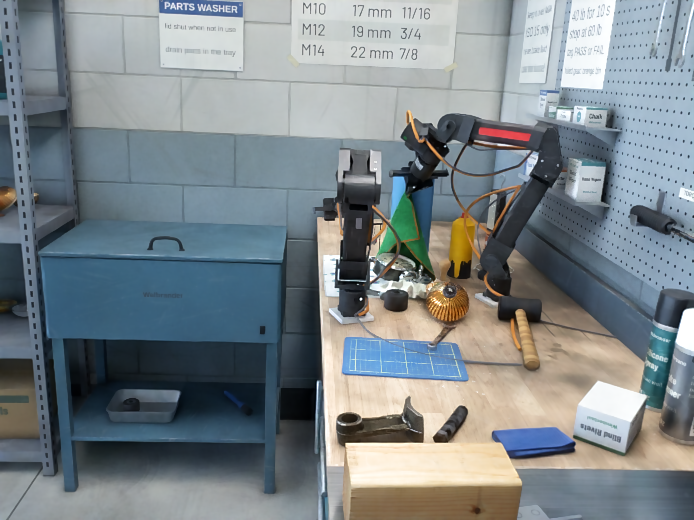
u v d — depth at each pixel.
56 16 2.285
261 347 2.682
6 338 2.245
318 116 2.430
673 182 1.237
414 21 2.350
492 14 2.357
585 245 1.677
